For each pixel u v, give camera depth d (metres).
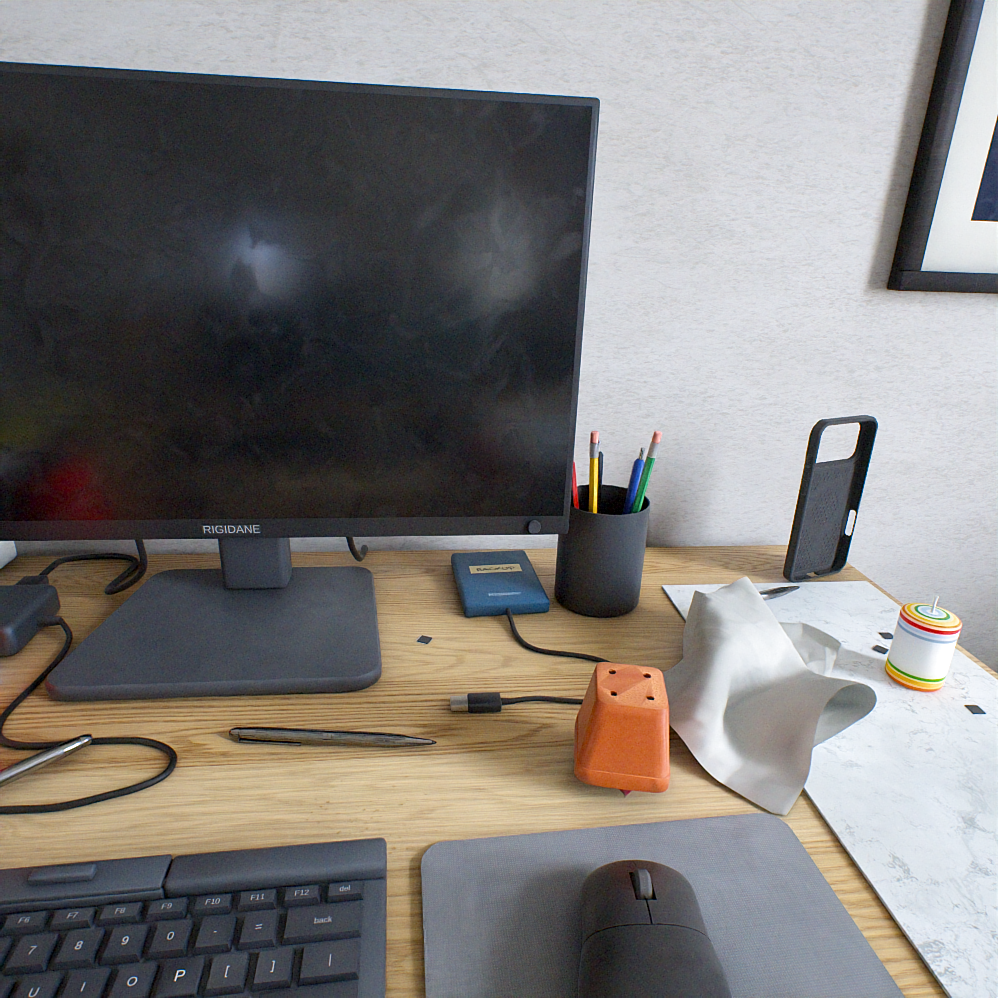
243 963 0.292
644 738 0.386
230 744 0.439
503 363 0.507
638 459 0.607
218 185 0.446
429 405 0.512
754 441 0.765
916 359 0.751
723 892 0.345
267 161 0.444
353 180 0.453
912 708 0.494
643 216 0.668
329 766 0.424
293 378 0.495
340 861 0.336
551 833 0.376
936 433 0.786
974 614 0.885
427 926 0.322
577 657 0.544
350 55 0.595
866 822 0.392
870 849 0.375
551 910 0.332
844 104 0.652
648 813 0.397
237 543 0.584
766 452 0.772
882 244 0.703
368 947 0.304
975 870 0.364
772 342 0.727
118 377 0.481
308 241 0.464
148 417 0.493
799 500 0.652
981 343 0.753
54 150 0.429
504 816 0.391
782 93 0.643
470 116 0.447
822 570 0.709
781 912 0.335
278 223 0.458
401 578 0.665
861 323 0.730
